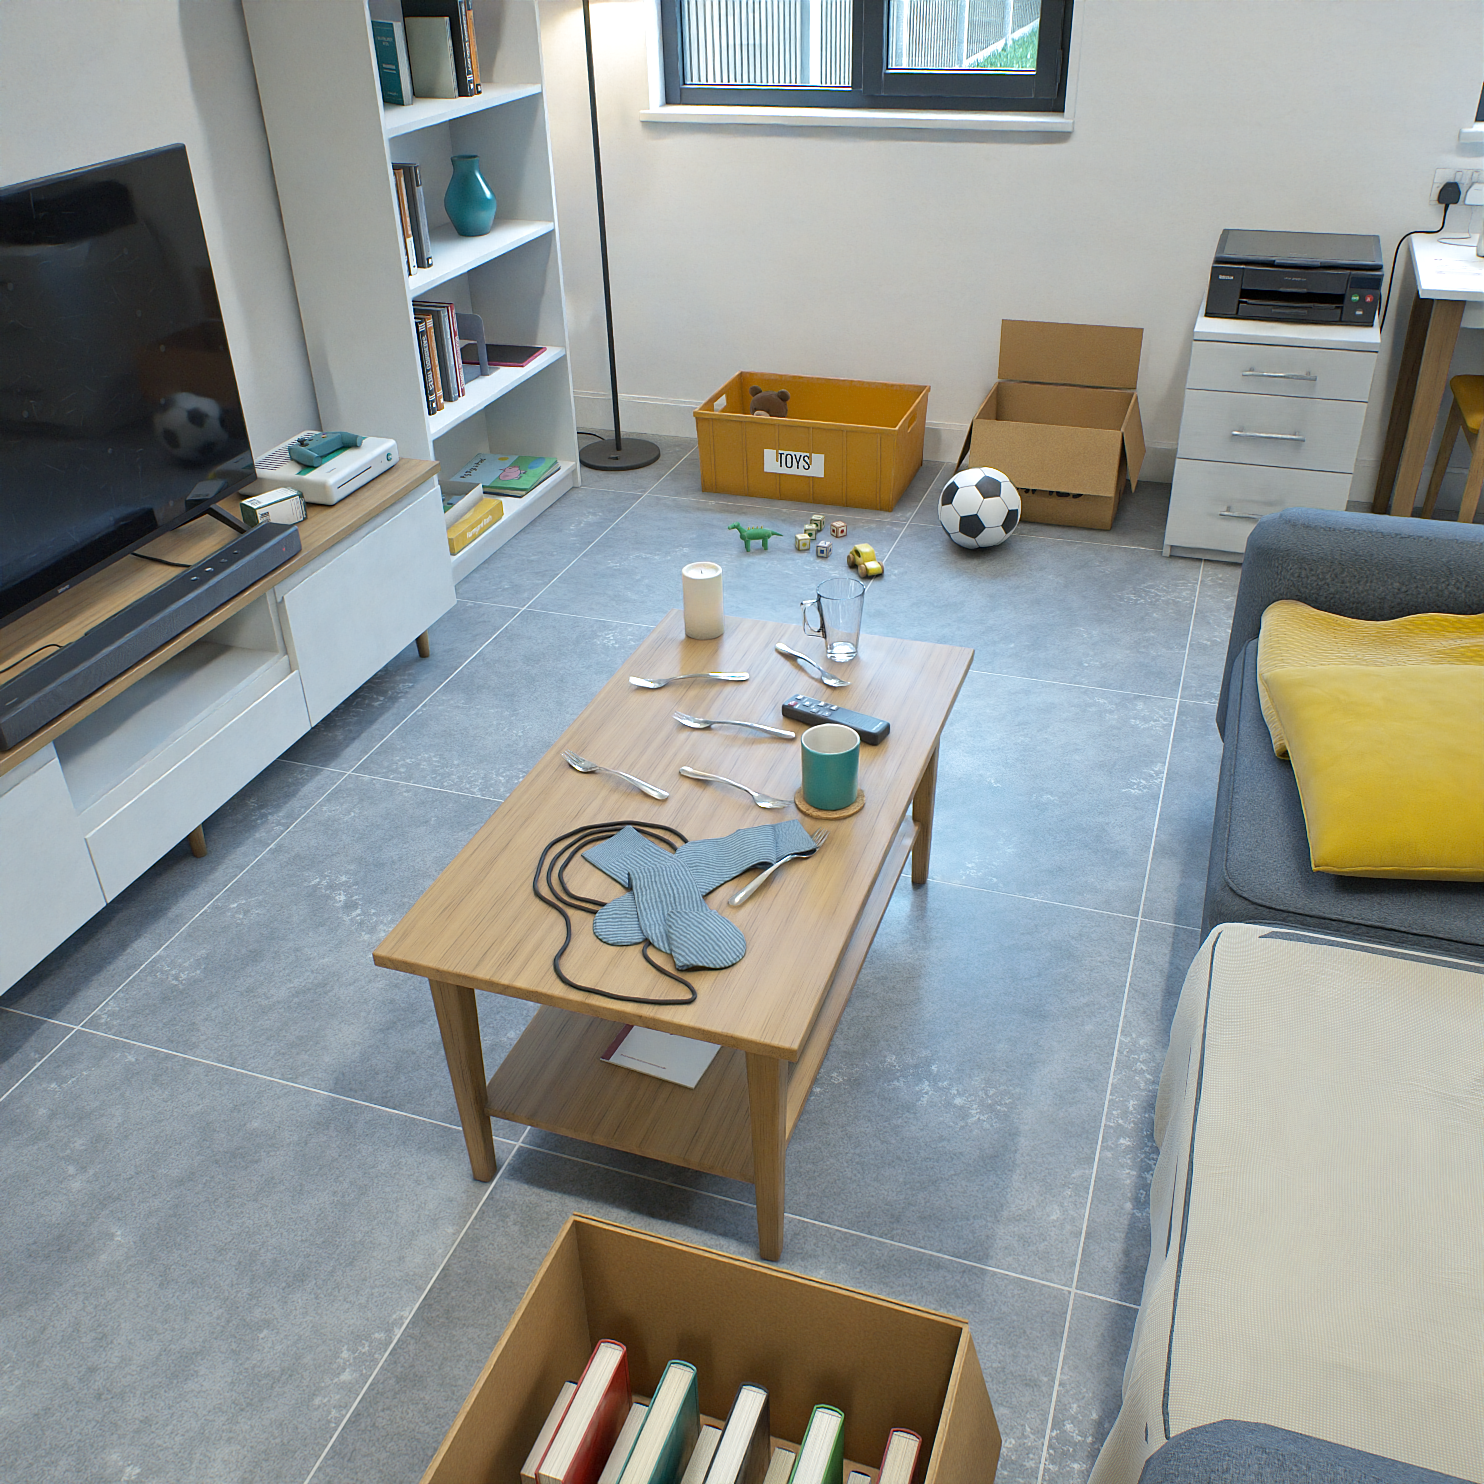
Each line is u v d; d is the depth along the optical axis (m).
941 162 3.951
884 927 2.464
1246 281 3.425
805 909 1.793
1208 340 3.425
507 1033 2.263
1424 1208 1.375
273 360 3.331
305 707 2.827
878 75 3.978
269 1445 1.676
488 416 4.255
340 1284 1.866
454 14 3.411
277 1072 2.203
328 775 2.932
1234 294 3.453
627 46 4.076
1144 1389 1.283
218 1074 2.202
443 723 3.100
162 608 2.412
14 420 2.306
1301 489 3.517
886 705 2.223
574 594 3.640
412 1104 2.137
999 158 3.896
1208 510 3.621
